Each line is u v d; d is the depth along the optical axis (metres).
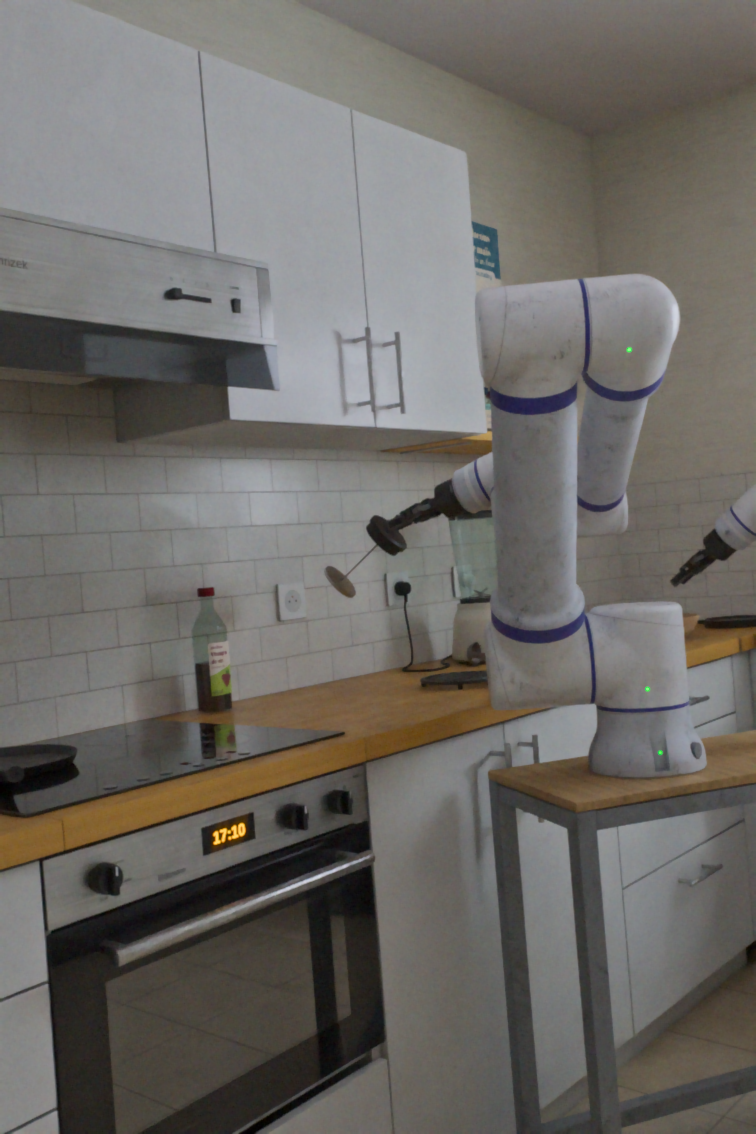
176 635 2.276
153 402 2.107
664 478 3.598
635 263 3.618
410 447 2.742
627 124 3.608
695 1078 2.441
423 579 2.901
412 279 2.391
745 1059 2.511
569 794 1.779
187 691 2.291
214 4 2.456
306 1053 1.681
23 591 2.017
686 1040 2.622
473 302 2.559
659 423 3.597
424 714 1.982
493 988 2.048
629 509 3.675
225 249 1.986
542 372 1.589
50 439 2.075
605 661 1.869
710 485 3.489
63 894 1.379
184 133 1.928
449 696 2.195
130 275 1.661
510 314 1.559
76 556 2.105
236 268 1.824
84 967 1.397
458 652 2.773
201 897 1.542
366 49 2.843
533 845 2.171
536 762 2.120
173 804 1.486
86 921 1.406
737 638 2.896
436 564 2.946
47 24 1.731
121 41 1.837
